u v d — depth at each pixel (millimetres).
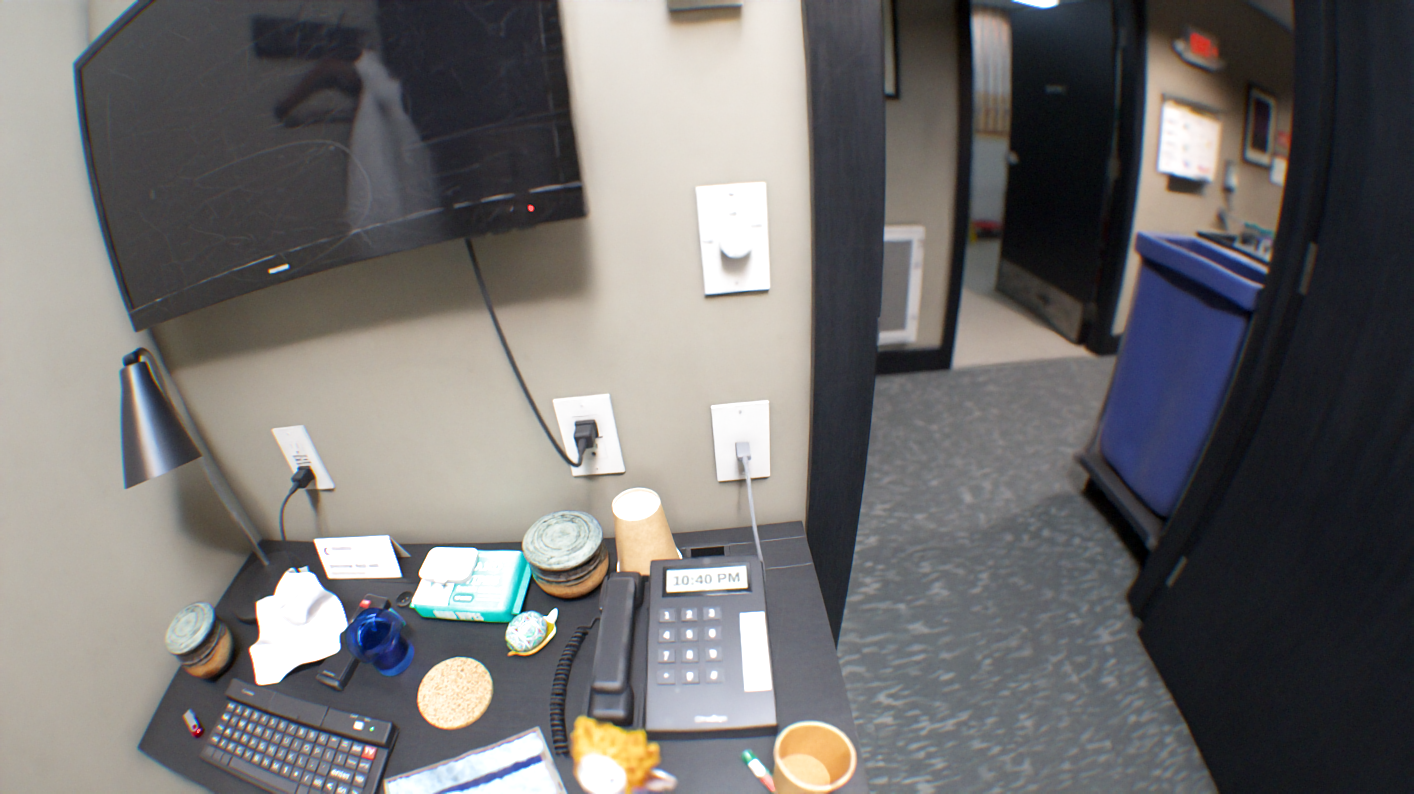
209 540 602
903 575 1493
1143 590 1136
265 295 513
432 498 689
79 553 332
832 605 824
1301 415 593
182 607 508
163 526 505
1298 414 601
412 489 680
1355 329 438
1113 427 1396
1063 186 2565
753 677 485
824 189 487
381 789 386
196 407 586
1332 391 507
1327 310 504
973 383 2444
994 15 3849
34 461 276
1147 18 1571
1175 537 1023
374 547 655
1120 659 1061
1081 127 2253
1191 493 979
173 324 512
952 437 2078
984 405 2263
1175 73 1705
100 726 273
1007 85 4296
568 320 565
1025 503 1678
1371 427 408
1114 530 1477
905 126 1968
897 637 1303
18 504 240
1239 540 761
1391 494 349
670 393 619
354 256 434
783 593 622
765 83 446
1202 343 983
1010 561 1465
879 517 1727
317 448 636
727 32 419
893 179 2092
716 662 501
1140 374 1259
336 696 482
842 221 504
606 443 644
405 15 326
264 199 391
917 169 2068
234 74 316
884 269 2254
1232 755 614
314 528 720
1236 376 821
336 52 332
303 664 516
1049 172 2668
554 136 400
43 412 298
